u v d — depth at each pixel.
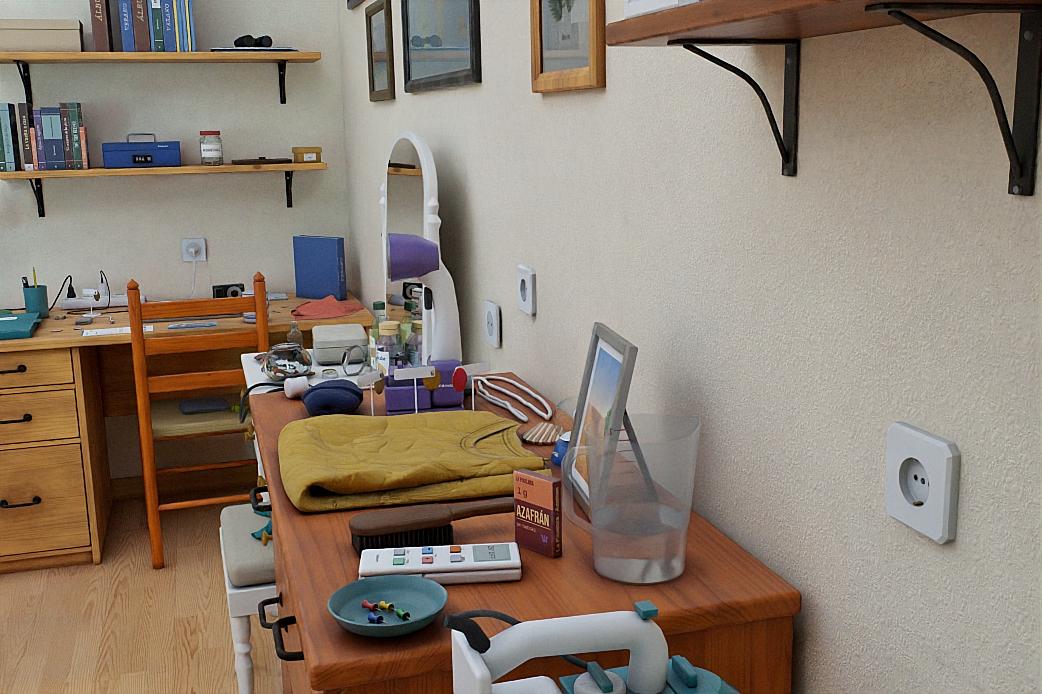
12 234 3.900
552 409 1.782
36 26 3.605
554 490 1.164
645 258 1.452
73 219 3.948
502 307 2.164
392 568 1.109
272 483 1.445
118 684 2.797
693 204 1.300
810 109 1.041
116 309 3.890
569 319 1.773
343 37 3.999
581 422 1.402
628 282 1.516
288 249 4.183
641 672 0.889
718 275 1.251
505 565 1.117
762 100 1.058
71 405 3.445
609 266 1.582
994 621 0.847
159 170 3.764
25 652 2.978
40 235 3.927
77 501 3.505
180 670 2.862
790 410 1.119
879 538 0.985
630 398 1.542
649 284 1.446
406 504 1.354
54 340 3.369
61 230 3.943
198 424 3.511
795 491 1.122
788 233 1.096
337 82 4.119
